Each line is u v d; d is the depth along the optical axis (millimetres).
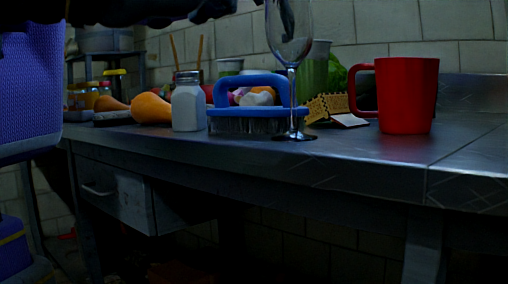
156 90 1061
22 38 677
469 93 825
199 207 842
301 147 433
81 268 1573
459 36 830
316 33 1137
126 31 1624
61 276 1869
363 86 1038
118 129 735
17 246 731
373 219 391
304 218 1272
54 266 1956
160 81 1772
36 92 701
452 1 823
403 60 473
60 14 274
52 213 1952
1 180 1727
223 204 889
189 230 1770
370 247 1102
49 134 755
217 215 879
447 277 926
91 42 1546
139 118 754
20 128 666
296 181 413
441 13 852
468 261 878
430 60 475
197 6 289
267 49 1284
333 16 1085
